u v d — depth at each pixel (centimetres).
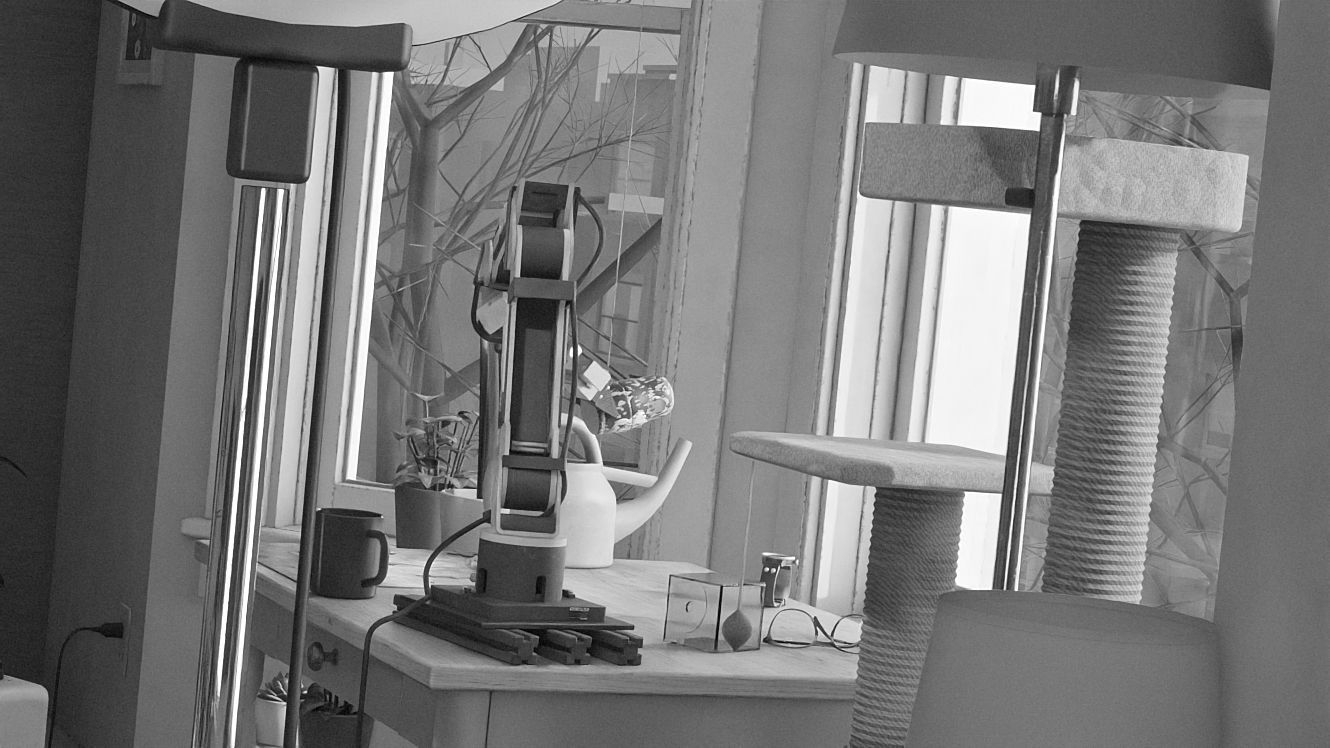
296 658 117.6
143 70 522.5
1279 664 218.6
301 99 109.3
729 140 462.9
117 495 524.8
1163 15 234.6
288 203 110.2
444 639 331.1
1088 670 200.4
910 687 310.5
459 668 314.9
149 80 516.2
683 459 415.8
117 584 520.7
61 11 556.6
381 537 353.0
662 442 467.2
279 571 372.2
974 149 268.0
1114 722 200.3
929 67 267.2
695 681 325.5
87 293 554.5
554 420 336.4
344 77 115.3
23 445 560.7
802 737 337.0
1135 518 279.1
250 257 109.7
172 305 500.3
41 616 564.8
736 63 462.3
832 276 448.1
